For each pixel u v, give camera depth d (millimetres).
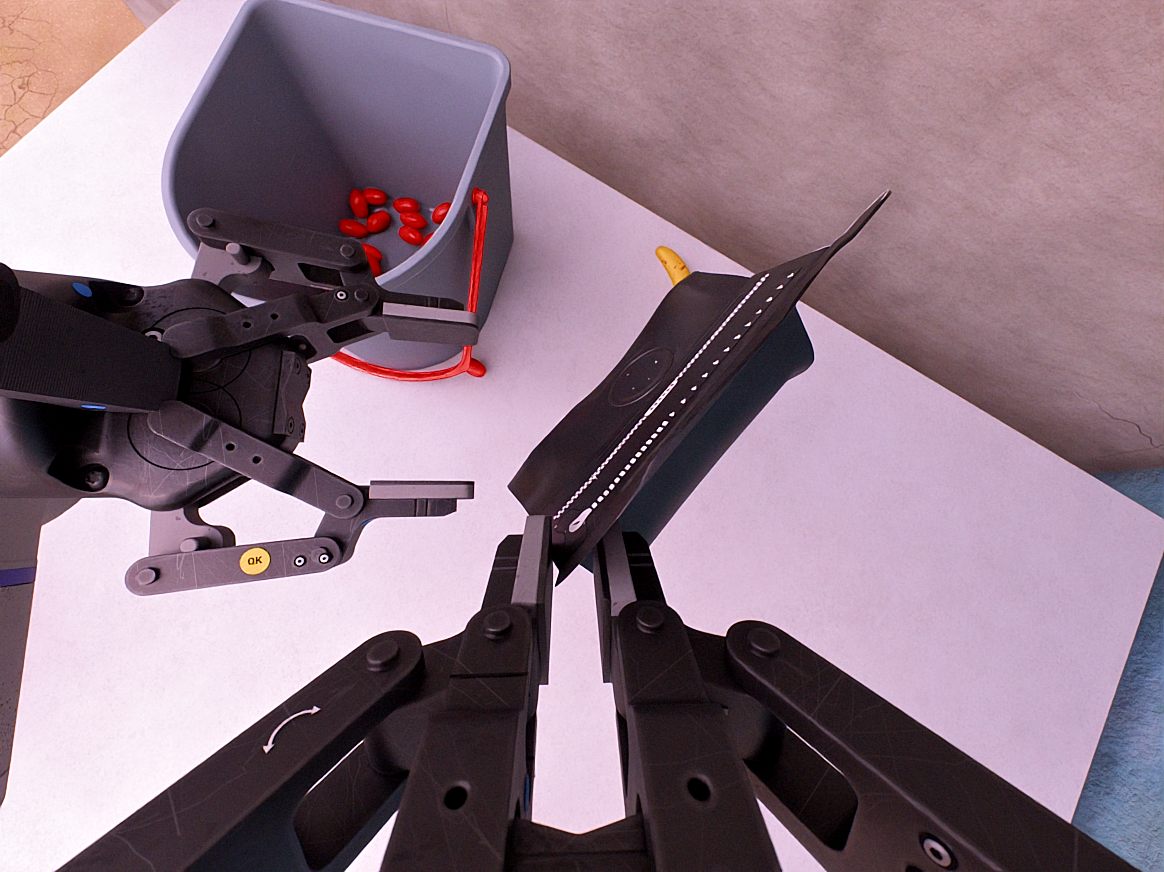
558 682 581
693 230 911
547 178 733
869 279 772
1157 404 674
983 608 623
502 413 650
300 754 56
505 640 74
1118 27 396
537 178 732
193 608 581
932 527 643
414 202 678
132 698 557
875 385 683
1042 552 642
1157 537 654
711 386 115
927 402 681
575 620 597
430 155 606
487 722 55
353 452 630
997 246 610
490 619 76
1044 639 618
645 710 56
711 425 155
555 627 595
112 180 699
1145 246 519
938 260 674
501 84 450
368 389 649
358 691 65
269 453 143
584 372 668
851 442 663
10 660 219
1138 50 401
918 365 880
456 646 79
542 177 733
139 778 540
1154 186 471
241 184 496
